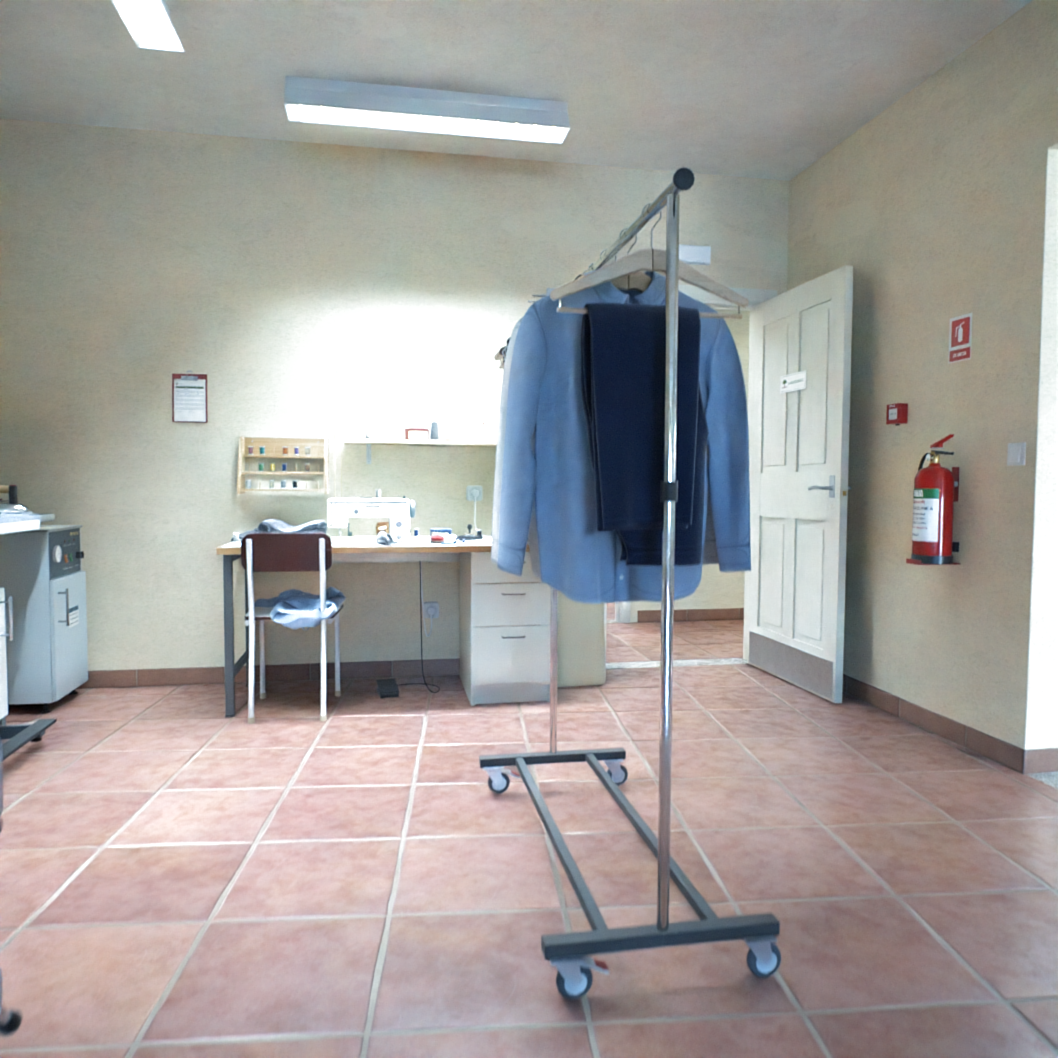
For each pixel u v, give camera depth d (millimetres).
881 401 3744
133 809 2558
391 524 3814
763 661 4486
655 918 1935
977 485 3139
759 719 3580
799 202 4472
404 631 4320
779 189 4573
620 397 1667
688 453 1671
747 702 3859
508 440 1847
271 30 3082
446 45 3184
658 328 1679
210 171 4020
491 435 4349
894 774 2907
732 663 4694
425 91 3533
